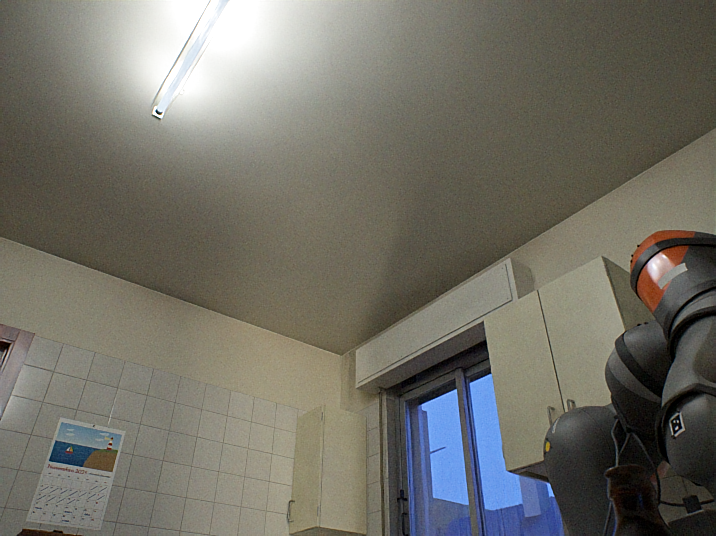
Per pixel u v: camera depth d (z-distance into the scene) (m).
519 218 2.613
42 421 2.479
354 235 2.722
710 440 0.522
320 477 2.903
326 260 2.890
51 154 2.302
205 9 1.758
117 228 2.688
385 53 1.916
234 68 1.967
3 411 2.399
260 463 3.034
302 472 3.043
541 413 1.952
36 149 2.280
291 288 3.105
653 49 1.899
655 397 0.936
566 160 2.314
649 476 1.034
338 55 1.924
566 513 1.026
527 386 2.043
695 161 2.190
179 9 1.792
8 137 2.229
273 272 2.980
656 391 0.928
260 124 2.169
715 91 2.035
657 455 1.015
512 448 1.996
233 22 1.827
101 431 2.609
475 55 1.921
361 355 3.296
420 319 2.970
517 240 2.747
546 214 2.589
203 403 2.993
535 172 2.371
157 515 2.589
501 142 2.237
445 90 2.038
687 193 2.167
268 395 3.269
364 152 2.284
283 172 2.379
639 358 0.937
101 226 2.676
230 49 1.907
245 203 2.539
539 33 1.853
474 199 2.509
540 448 1.904
